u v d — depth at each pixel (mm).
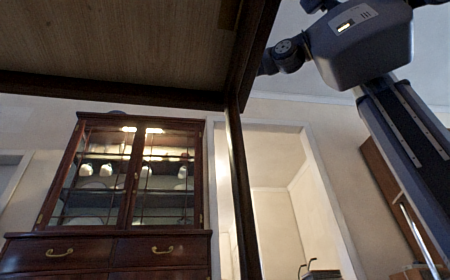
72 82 436
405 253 1974
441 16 2335
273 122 2643
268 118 2688
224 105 454
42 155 2006
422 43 2536
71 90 427
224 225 6018
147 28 385
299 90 2905
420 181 653
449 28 2434
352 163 2475
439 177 638
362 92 881
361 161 2511
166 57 425
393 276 1752
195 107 475
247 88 448
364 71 829
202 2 361
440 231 592
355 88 917
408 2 815
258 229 4193
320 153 2491
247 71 420
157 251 1281
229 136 393
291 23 2281
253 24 342
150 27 384
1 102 2269
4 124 2131
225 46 417
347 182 2319
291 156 3940
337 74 833
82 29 380
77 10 359
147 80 459
